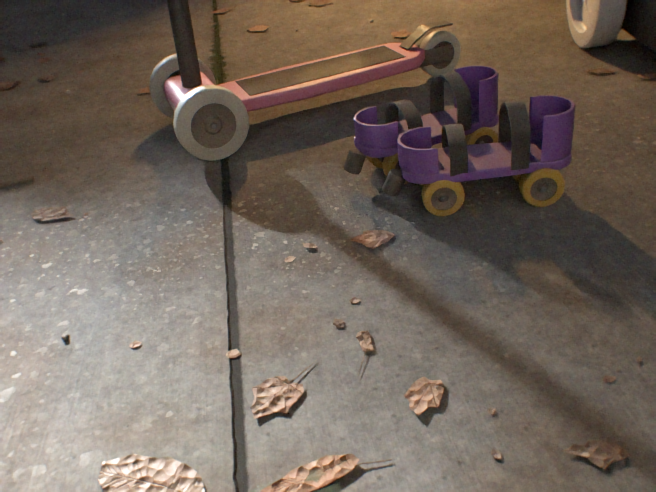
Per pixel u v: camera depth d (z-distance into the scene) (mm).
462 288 783
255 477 593
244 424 645
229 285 841
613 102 1169
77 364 748
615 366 656
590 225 863
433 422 621
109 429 661
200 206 1024
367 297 788
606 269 784
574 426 601
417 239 880
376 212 950
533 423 609
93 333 791
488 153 921
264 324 768
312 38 1707
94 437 654
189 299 825
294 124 1253
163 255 918
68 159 1229
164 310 812
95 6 2281
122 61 1715
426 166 884
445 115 1046
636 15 1279
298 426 635
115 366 737
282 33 1775
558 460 574
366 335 728
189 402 678
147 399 689
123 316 812
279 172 1092
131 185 1111
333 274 835
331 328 749
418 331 728
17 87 1620
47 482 616
